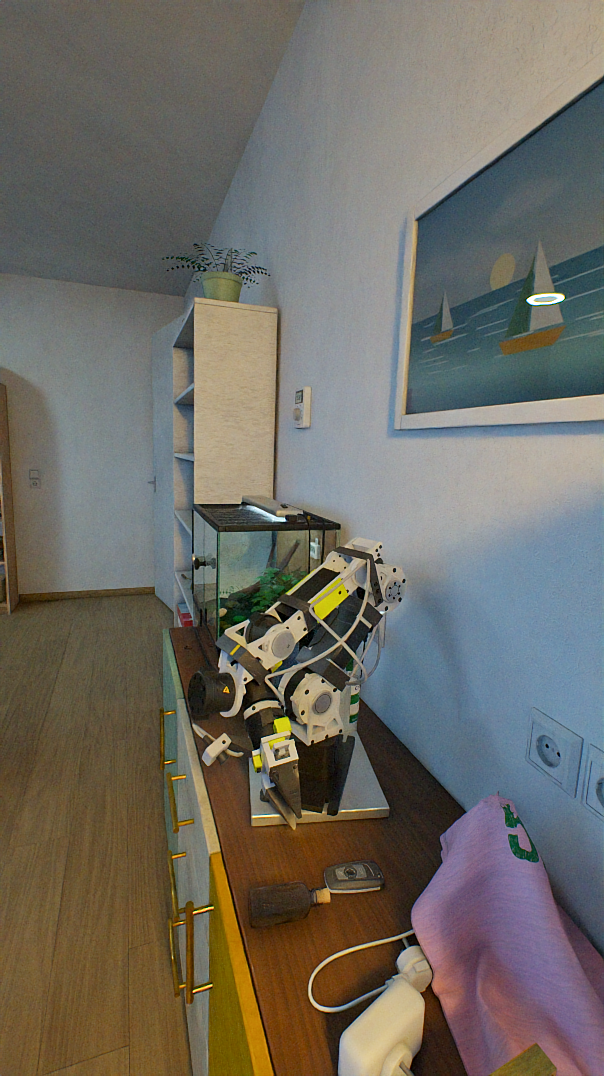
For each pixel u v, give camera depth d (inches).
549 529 25.49
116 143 84.28
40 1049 44.80
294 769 25.78
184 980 44.08
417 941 23.40
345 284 47.99
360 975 21.79
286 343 65.58
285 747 25.58
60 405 162.93
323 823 30.59
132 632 144.60
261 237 76.04
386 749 38.45
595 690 23.17
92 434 167.51
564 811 24.98
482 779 30.77
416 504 37.09
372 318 42.98
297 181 60.23
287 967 22.02
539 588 26.19
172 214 109.49
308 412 57.30
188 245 126.12
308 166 56.64
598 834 23.18
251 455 68.83
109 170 92.70
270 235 71.48
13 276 153.00
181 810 43.36
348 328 47.56
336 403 50.62
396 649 40.31
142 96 72.67
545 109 24.34
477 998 19.70
